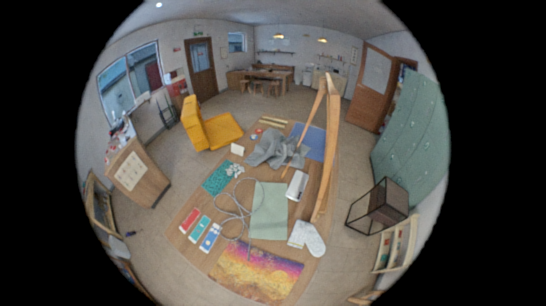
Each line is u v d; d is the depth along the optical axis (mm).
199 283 474
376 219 566
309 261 299
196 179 1417
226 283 226
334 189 531
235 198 521
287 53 4021
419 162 346
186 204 481
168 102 2207
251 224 433
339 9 774
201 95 3151
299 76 4481
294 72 4534
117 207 721
